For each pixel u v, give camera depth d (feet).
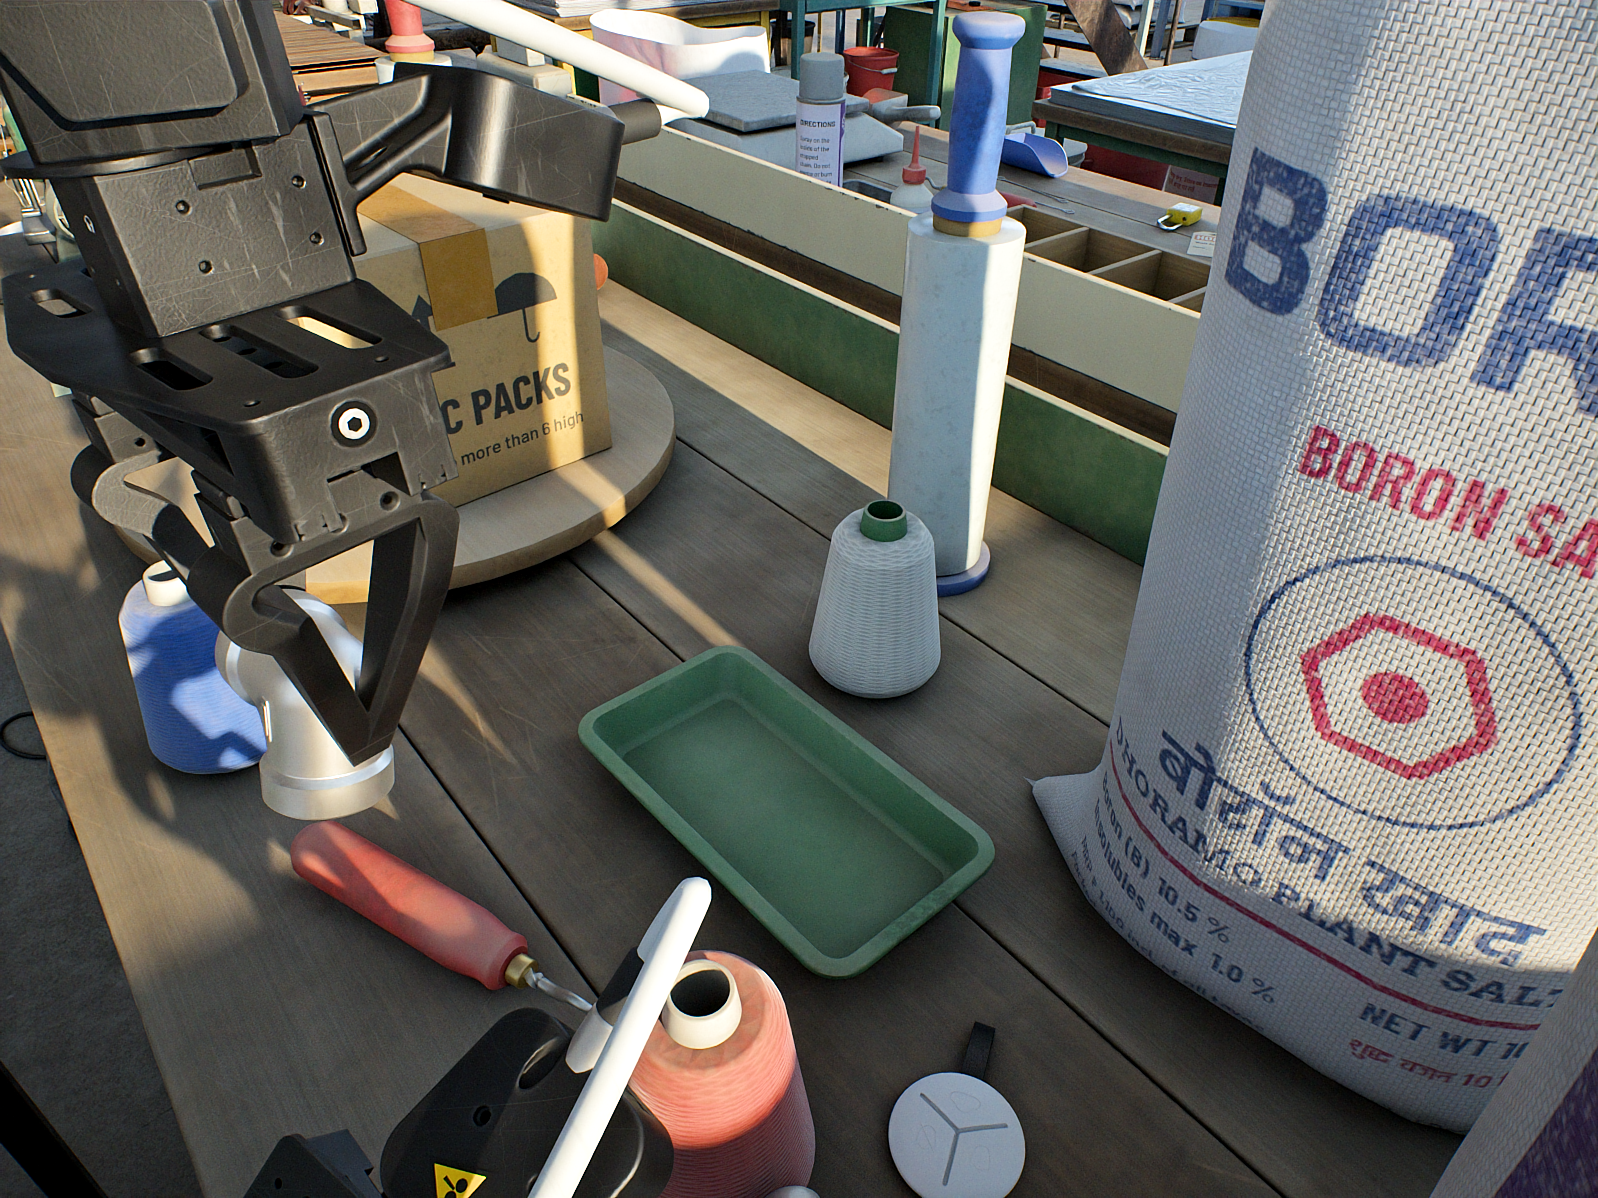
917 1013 1.716
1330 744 1.301
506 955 1.690
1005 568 2.737
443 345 0.664
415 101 0.822
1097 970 1.785
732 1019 1.264
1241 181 1.205
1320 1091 1.621
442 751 2.173
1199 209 5.100
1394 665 1.209
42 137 0.647
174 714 1.978
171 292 0.710
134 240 0.685
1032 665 2.425
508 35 0.788
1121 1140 1.556
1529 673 1.116
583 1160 0.665
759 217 4.788
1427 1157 1.543
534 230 2.447
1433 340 1.065
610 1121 0.728
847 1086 1.615
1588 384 0.993
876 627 2.172
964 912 1.887
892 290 4.291
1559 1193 0.702
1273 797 1.386
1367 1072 1.506
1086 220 5.126
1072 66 19.914
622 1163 0.712
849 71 16.097
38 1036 4.652
